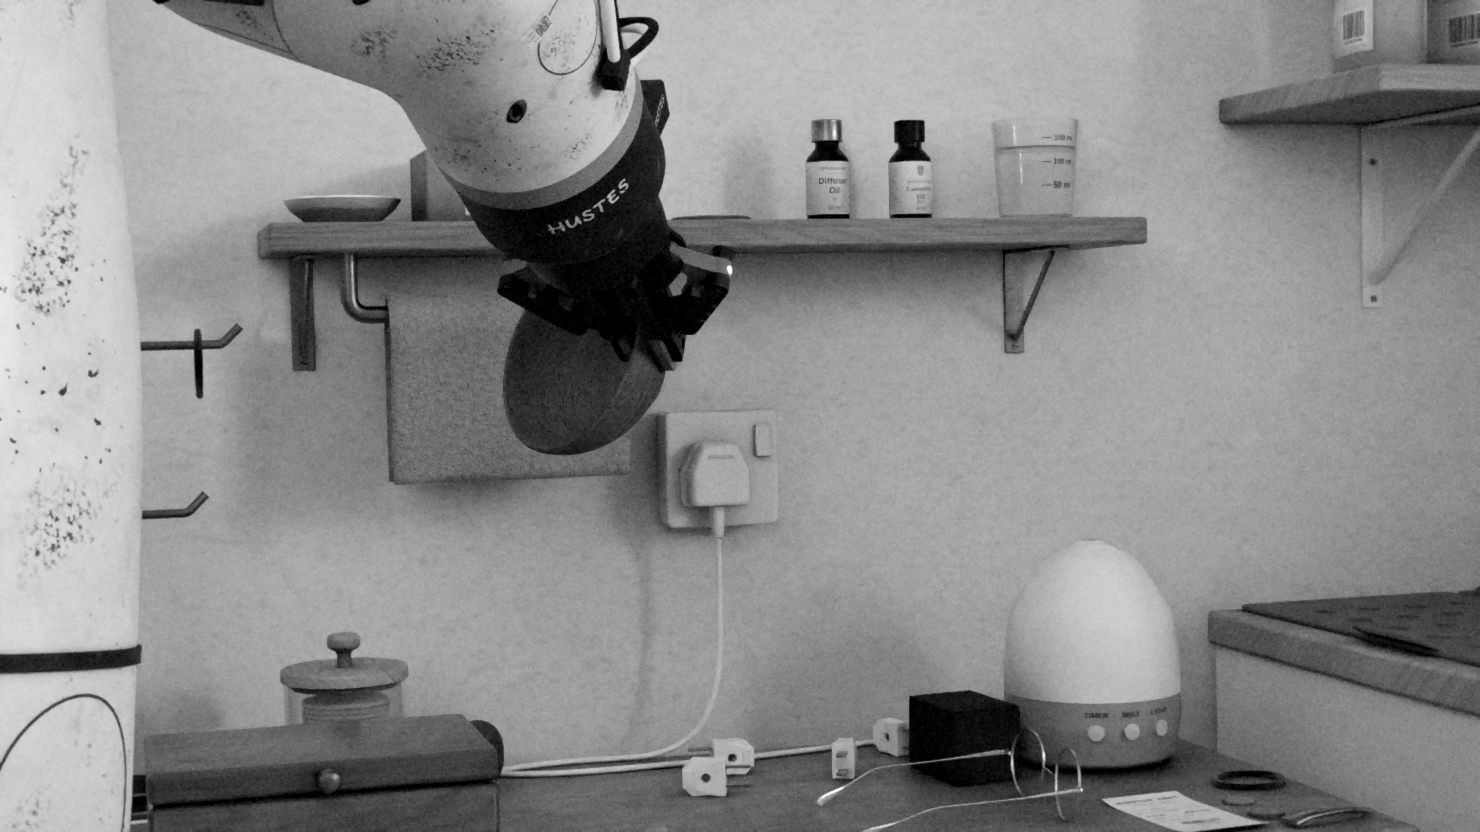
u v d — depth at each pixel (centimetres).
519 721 159.9
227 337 141.6
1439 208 179.9
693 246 150.5
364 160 155.3
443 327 146.9
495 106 92.2
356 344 155.6
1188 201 173.5
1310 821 133.3
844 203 158.2
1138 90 171.9
